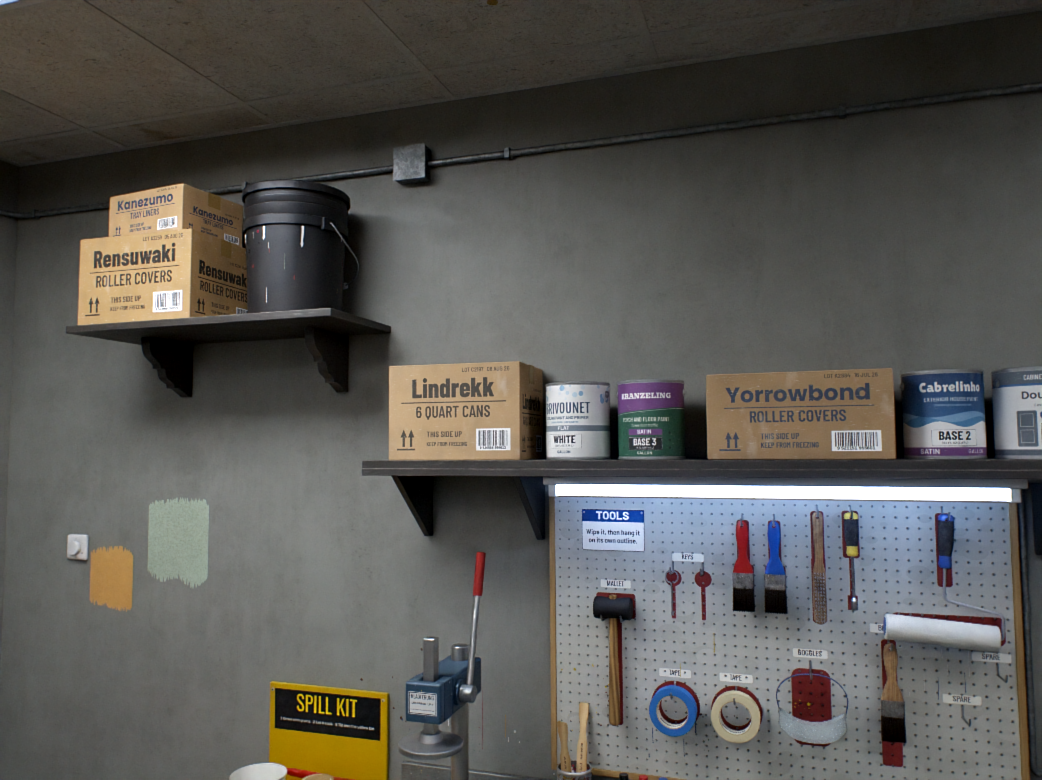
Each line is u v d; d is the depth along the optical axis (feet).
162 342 8.260
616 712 6.788
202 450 8.573
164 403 8.770
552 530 7.208
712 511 6.794
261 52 6.953
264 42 6.783
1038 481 5.582
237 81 7.498
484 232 7.707
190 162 8.867
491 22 6.484
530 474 6.511
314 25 6.516
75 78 7.414
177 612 8.542
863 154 6.677
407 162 7.843
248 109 8.093
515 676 7.331
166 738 8.485
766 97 6.954
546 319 7.455
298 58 7.064
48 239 9.452
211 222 7.935
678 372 7.042
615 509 7.051
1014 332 6.247
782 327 6.792
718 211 7.022
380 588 7.813
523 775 7.249
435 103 7.960
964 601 6.163
